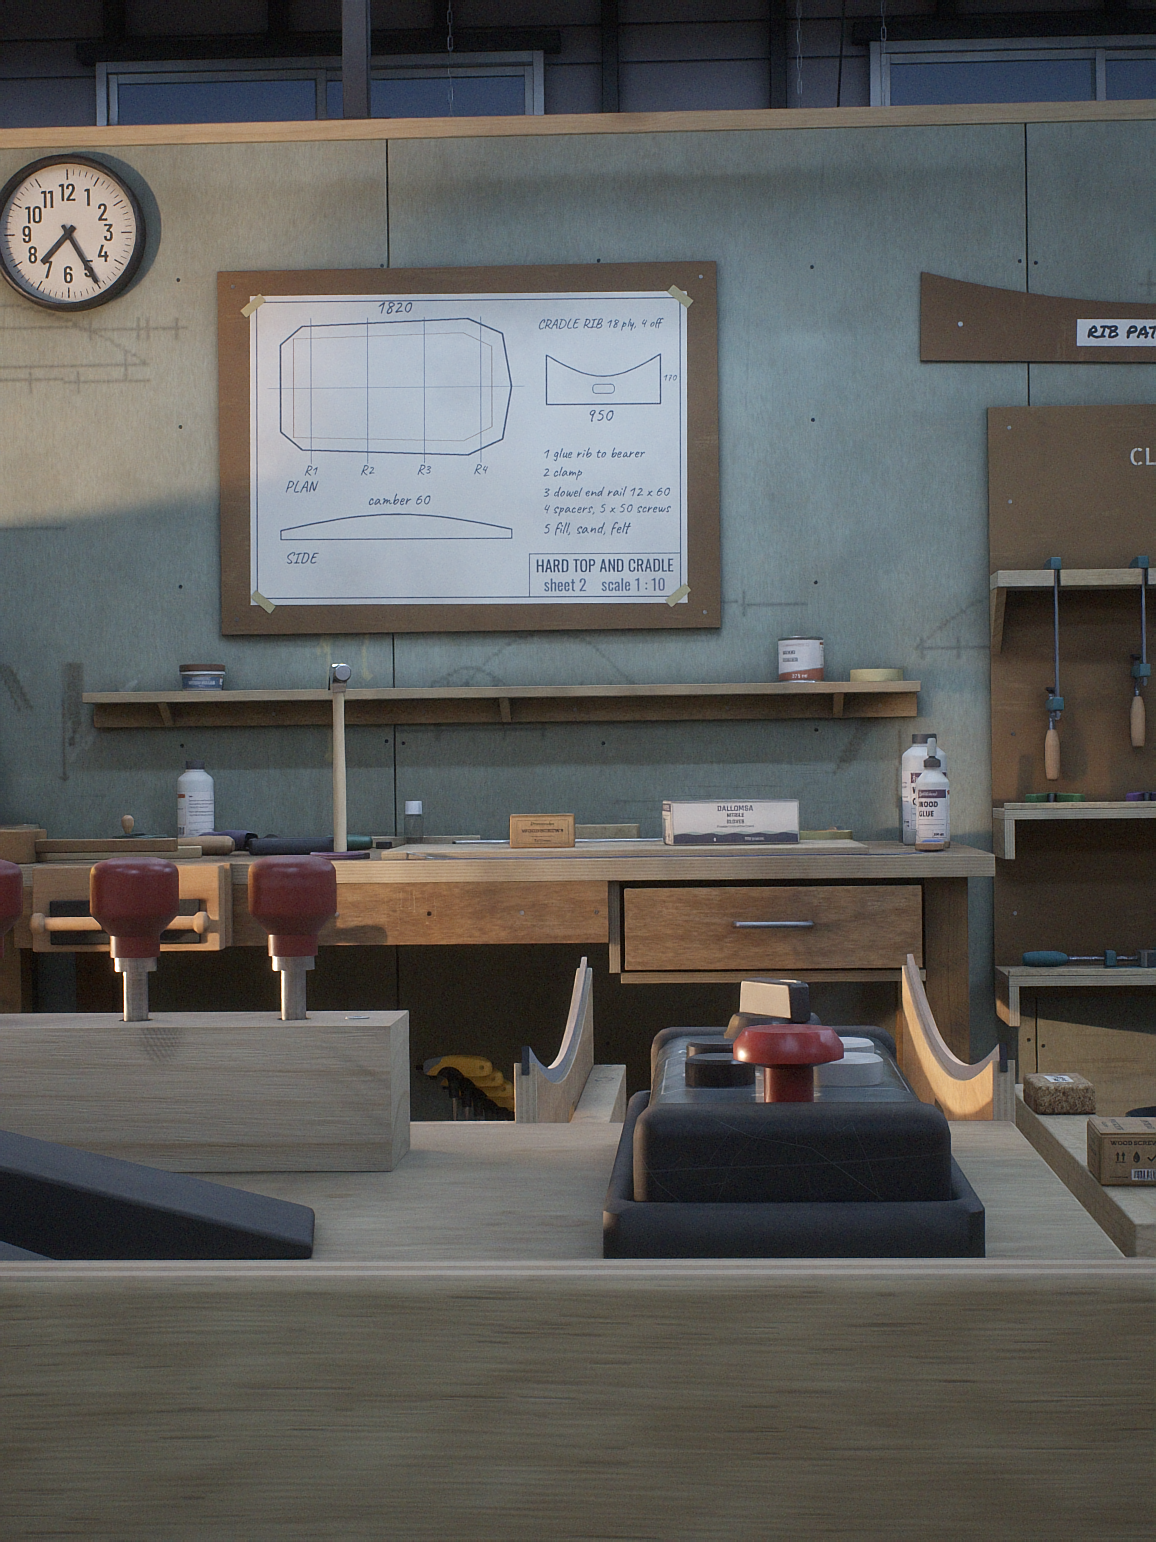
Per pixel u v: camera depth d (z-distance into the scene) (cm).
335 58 810.1
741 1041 58.1
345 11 505.8
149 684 505.8
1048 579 481.8
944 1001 422.4
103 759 506.3
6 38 820.6
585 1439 30.9
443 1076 460.7
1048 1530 30.6
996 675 495.3
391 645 503.3
